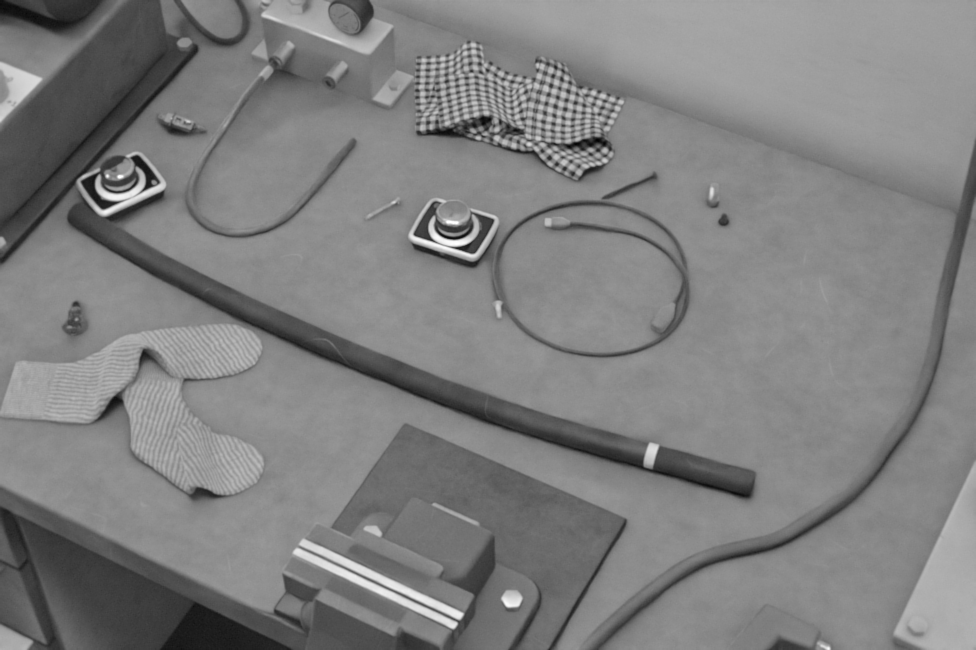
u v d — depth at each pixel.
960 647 1.572
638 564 1.644
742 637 1.571
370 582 1.483
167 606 2.251
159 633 2.259
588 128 1.949
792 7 1.839
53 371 1.787
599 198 1.913
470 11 2.067
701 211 1.899
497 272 1.850
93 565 2.044
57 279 1.864
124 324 1.826
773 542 1.643
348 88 2.006
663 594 1.625
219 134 1.945
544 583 1.625
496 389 1.766
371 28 1.975
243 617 1.648
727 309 1.819
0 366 1.797
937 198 1.919
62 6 1.865
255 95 2.018
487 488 1.687
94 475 1.716
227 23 2.089
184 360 1.787
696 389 1.760
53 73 1.874
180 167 1.954
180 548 1.666
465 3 2.062
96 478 1.714
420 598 1.473
